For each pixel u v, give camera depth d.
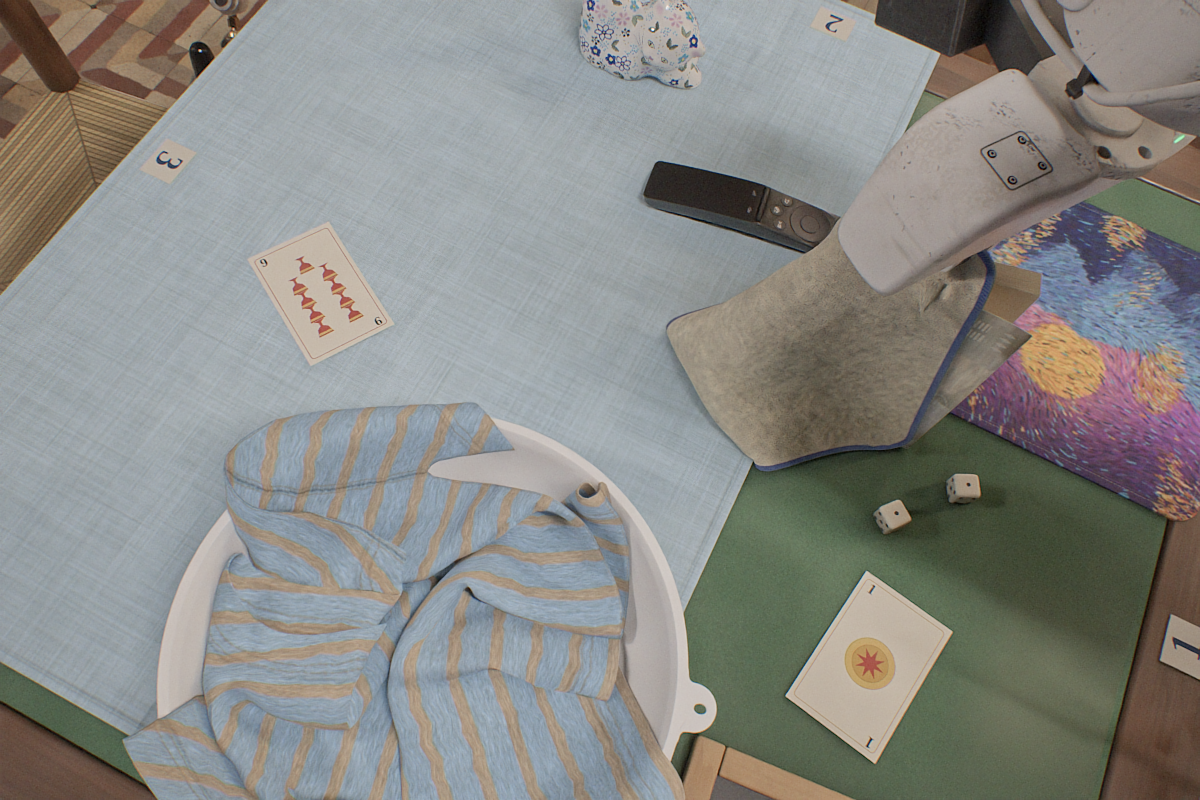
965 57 0.785
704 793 0.532
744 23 0.783
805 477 0.625
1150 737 0.571
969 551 0.612
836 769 0.552
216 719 0.499
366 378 0.631
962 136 0.360
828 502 0.619
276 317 0.645
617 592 0.550
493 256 0.676
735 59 0.766
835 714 0.563
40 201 1.004
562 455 0.551
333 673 0.512
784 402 0.606
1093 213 0.726
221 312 0.644
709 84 0.754
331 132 0.710
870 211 0.390
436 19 0.762
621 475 0.615
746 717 0.561
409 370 0.635
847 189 0.721
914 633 0.586
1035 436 0.645
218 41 1.688
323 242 0.670
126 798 0.521
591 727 0.541
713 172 0.696
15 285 0.642
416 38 0.753
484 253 0.676
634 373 0.646
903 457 0.636
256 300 0.649
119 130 1.046
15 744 0.528
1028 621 0.596
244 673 0.505
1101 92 0.346
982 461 0.638
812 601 0.592
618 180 0.710
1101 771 0.562
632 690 0.545
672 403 0.638
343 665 0.514
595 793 0.502
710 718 0.496
